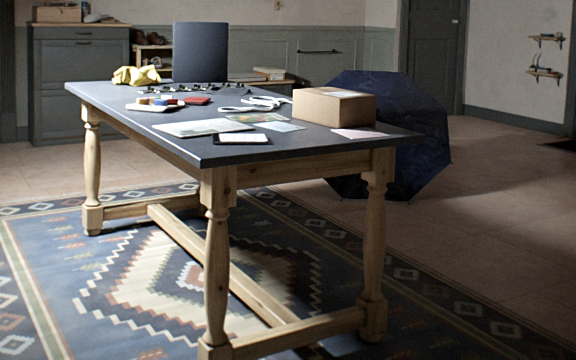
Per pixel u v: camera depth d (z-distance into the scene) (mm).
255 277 2834
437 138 4127
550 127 6274
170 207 3465
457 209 3876
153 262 2961
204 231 3371
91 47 5243
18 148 5052
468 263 3072
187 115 2456
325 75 6832
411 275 2904
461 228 3549
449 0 6982
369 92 4249
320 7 6713
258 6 6334
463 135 6073
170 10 5869
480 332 2417
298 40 6606
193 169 2100
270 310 2283
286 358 2203
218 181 1916
